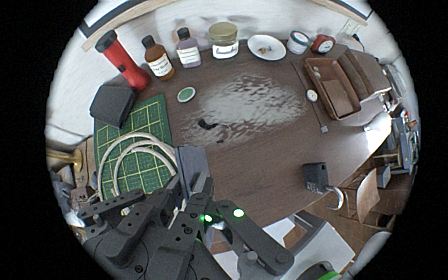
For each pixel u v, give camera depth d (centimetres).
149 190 23.8
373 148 28.7
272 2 23.2
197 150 14.1
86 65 18.0
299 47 31.6
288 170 26.4
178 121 27.9
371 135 29.7
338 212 100.6
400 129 65.9
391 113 94.3
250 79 31.0
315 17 28.4
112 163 24.3
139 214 5.1
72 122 30.0
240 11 25.3
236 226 5.8
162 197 7.7
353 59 25.9
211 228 12.1
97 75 23.6
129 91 25.9
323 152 27.6
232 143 27.3
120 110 24.6
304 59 34.2
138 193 7.5
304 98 30.7
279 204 24.7
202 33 29.5
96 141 25.2
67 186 31.8
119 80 31.0
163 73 27.2
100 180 22.5
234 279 80.7
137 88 27.8
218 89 30.0
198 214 6.1
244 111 28.9
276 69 32.3
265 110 29.2
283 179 26.0
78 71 17.1
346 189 87.4
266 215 24.1
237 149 27.0
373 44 40.6
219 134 27.6
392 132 84.7
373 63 26.6
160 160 25.4
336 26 31.8
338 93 29.6
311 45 36.2
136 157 25.2
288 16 28.5
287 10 26.1
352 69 28.0
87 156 42.0
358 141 28.9
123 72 21.7
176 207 9.3
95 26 10.7
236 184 25.4
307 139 28.2
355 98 29.7
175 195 9.2
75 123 31.9
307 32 36.1
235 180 25.6
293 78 31.9
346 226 95.6
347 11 20.8
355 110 30.3
